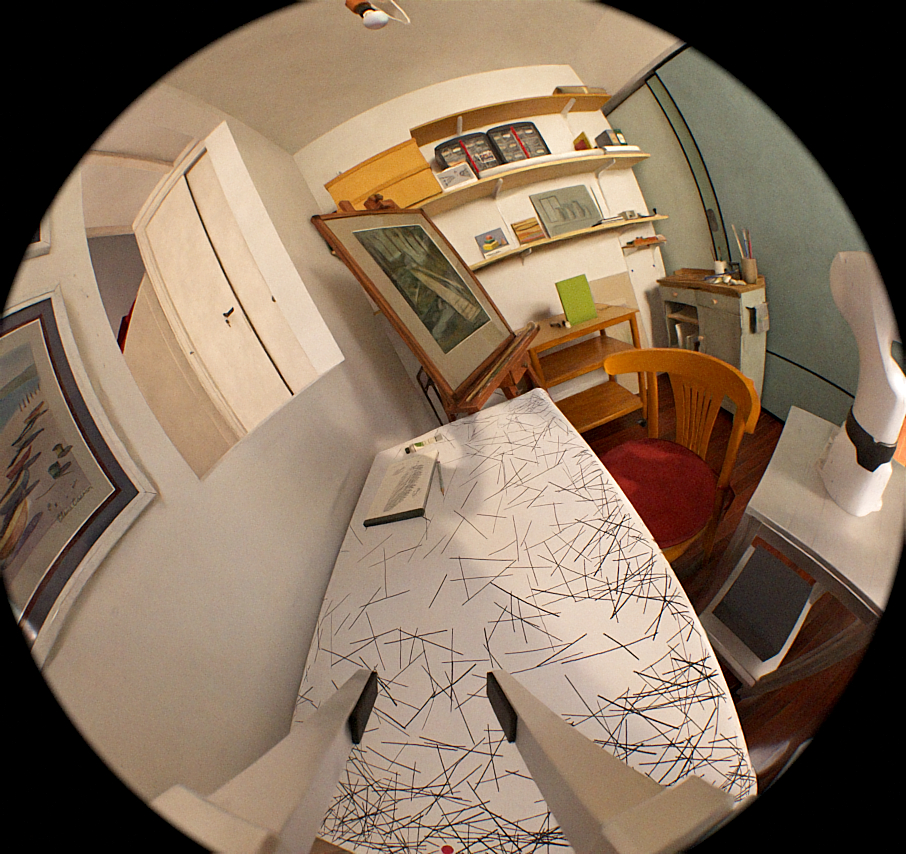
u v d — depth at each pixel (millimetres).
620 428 1528
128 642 113
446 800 115
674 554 464
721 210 571
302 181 1022
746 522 267
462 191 1019
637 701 138
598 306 1364
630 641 191
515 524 398
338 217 617
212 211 648
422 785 134
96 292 133
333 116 742
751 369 819
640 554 259
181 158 366
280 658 326
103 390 172
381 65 434
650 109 433
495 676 71
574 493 391
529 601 288
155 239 604
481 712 196
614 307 1230
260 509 440
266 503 460
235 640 271
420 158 863
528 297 1549
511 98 753
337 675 283
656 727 107
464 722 191
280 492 507
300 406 666
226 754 127
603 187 1078
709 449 1031
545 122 848
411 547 453
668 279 1116
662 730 101
